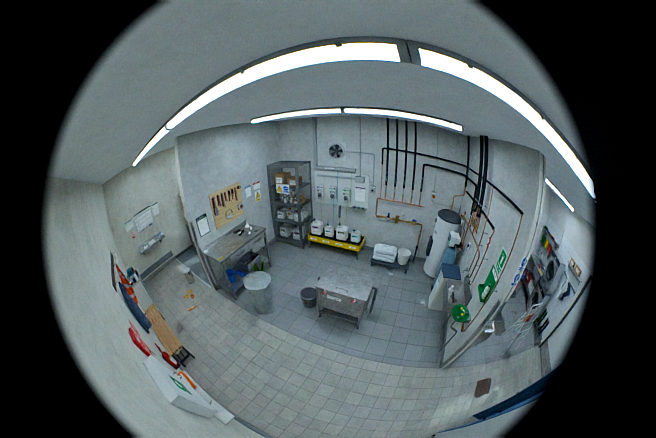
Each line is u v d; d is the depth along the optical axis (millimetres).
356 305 2418
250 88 858
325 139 3806
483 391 655
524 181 678
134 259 2770
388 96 1156
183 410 328
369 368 1997
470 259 2154
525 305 1571
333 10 144
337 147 3722
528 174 575
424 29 127
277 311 3012
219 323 2647
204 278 3627
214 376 1693
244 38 243
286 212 4819
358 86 972
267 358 2182
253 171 3789
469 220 2290
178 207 4089
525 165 600
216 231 3212
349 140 3601
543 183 345
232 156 3169
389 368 1934
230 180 3284
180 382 625
